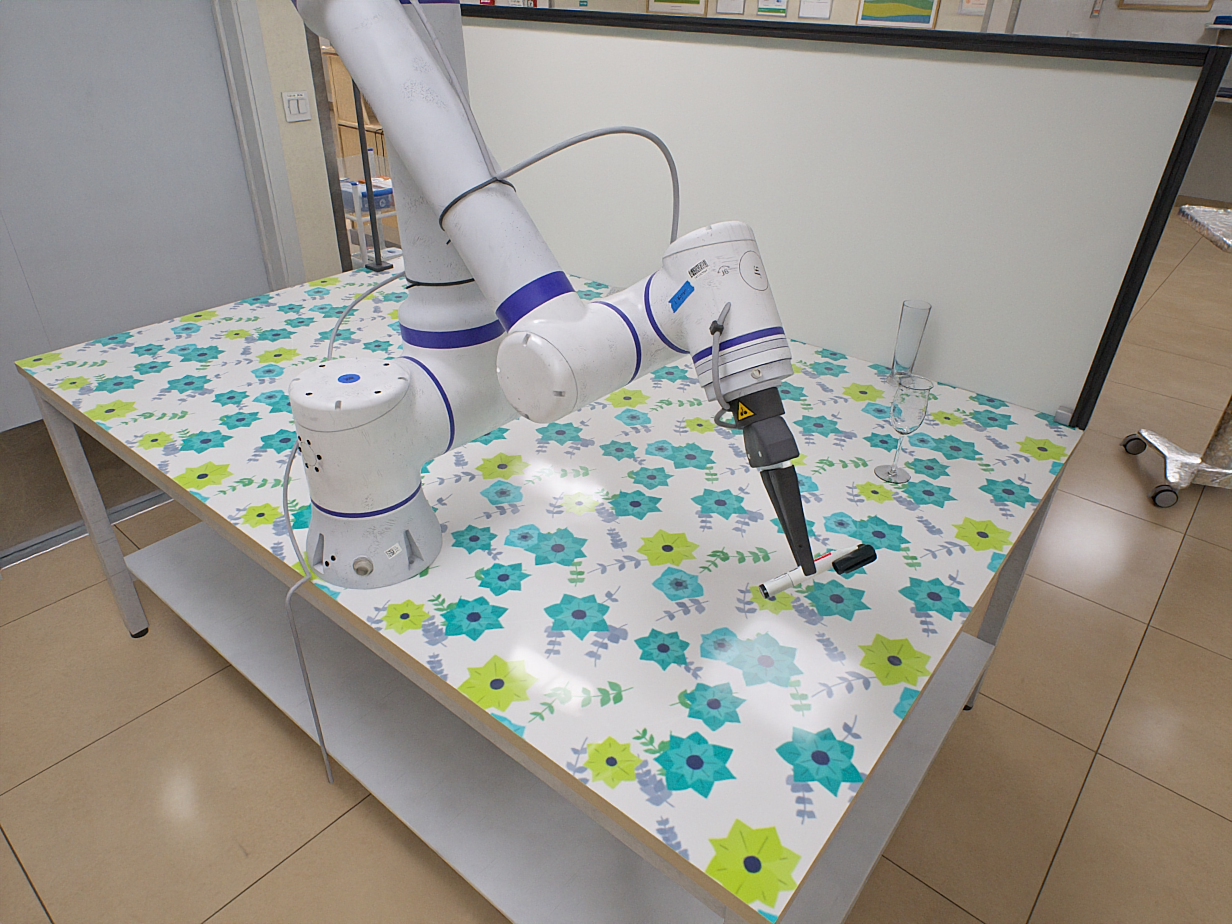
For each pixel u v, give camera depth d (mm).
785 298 1933
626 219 2145
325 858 1636
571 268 2344
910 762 1594
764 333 793
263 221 2632
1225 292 4905
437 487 1361
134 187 2339
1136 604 2378
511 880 1366
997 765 1872
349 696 1705
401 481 1101
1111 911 1581
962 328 1693
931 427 1589
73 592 2312
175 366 1749
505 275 805
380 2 813
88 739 1874
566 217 2279
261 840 1667
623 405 1640
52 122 2135
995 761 1882
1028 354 1629
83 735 1883
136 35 2208
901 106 1597
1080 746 1925
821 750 912
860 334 1846
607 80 2011
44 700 1970
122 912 1533
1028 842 1705
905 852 1678
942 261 1665
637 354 849
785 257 1890
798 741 922
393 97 809
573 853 1411
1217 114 6448
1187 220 2653
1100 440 3244
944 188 1606
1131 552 2598
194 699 1984
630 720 942
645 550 1224
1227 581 2481
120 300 2420
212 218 2539
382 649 1100
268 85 2413
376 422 1032
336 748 1590
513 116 2256
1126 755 1905
